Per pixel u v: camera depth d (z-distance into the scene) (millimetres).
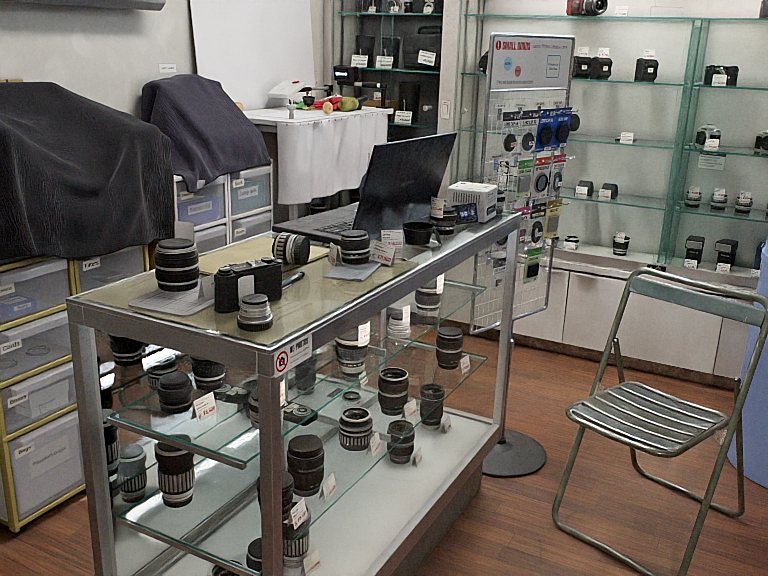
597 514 2354
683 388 3247
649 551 2189
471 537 2225
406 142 1719
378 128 3407
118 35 2604
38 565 2051
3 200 1908
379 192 1726
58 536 2171
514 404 3054
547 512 2356
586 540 2205
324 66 3730
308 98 3253
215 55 3000
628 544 2217
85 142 2220
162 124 2620
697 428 2046
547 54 2315
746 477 2585
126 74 2664
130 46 2658
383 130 3431
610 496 2450
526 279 2486
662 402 2191
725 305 2061
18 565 2049
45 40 2360
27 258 2029
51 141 2141
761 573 2111
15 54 2279
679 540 2242
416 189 1867
